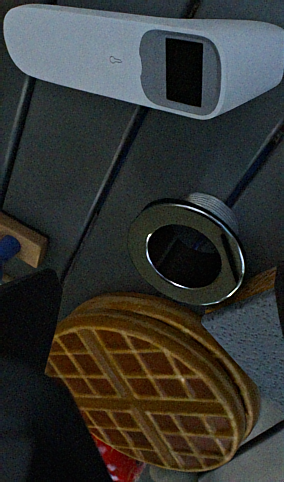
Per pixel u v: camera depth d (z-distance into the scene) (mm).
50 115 306
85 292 396
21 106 313
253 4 222
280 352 299
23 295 121
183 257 314
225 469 467
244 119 256
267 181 271
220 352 343
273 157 262
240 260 264
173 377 348
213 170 281
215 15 232
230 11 228
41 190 348
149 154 293
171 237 316
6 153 341
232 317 299
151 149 290
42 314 134
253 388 359
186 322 345
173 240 317
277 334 291
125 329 340
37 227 373
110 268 366
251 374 322
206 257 315
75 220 352
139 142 291
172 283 297
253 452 431
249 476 456
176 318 345
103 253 360
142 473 543
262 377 319
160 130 280
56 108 301
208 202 284
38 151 328
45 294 136
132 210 324
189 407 367
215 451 386
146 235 282
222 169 278
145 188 309
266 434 413
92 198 332
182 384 348
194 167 285
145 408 390
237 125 259
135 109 279
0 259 350
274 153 260
